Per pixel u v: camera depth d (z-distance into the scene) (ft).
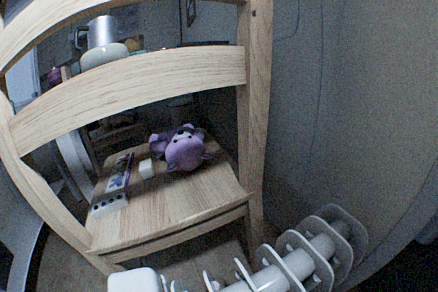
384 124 0.706
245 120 0.755
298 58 1.154
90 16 3.178
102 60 0.904
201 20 2.930
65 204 2.432
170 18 4.845
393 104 0.616
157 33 4.929
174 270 1.702
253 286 0.399
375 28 0.519
